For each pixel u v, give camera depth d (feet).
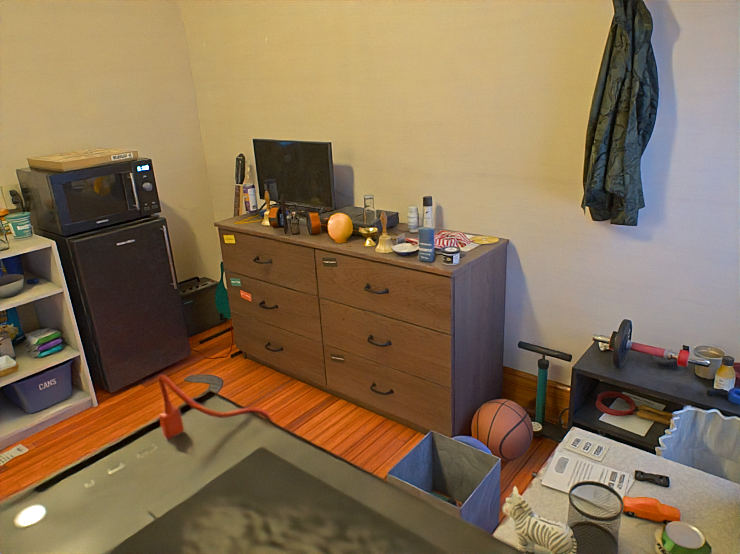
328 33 8.437
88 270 8.340
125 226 8.737
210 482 1.285
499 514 6.309
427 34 7.390
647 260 6.468
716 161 5.737
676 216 6.132
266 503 1.212
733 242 5.858
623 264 6.658
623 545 2.992
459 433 7.352
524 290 7.620
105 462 1.389
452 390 6.989
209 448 1.419
